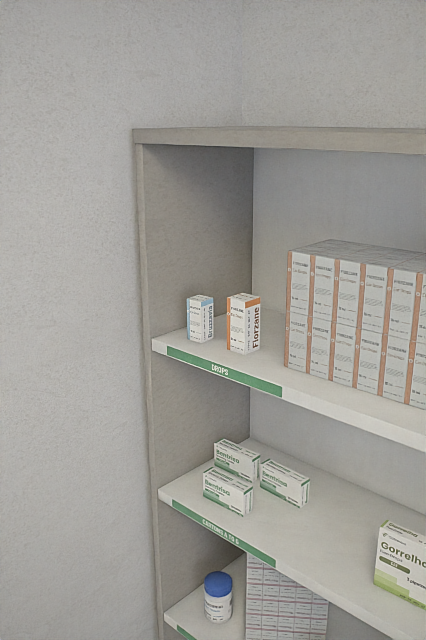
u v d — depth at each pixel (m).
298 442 1.215
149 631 1.285
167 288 1.035
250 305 0.939
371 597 0.864
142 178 0.946
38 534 1.008
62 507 1.034
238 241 1.143
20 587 1.004
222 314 1.156
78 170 0.913
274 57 1.064
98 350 1.018
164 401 1.091
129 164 0.980
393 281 0.758
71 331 0.969
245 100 1.131
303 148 0.726
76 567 1.088
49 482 1.002
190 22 1.006
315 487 1.130
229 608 1.196
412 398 0.780
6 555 0.969
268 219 1.134
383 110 0.949
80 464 1.043
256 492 1.116
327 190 1.031
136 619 1.244
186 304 1.078
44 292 0.917
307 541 0.984
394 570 0.857
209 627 1.188
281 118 1.086
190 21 1.005
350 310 0.810
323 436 1.166
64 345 0.965
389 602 0.854
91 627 1.151
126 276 1.027
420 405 0.774
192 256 1.063
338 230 1.035
